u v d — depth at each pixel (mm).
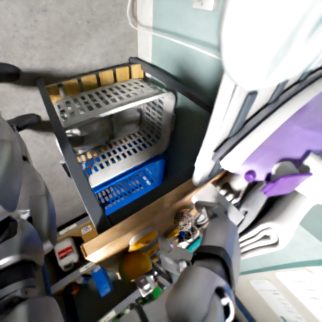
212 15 501
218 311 115
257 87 87
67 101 718
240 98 136
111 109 623
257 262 835
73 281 1271
